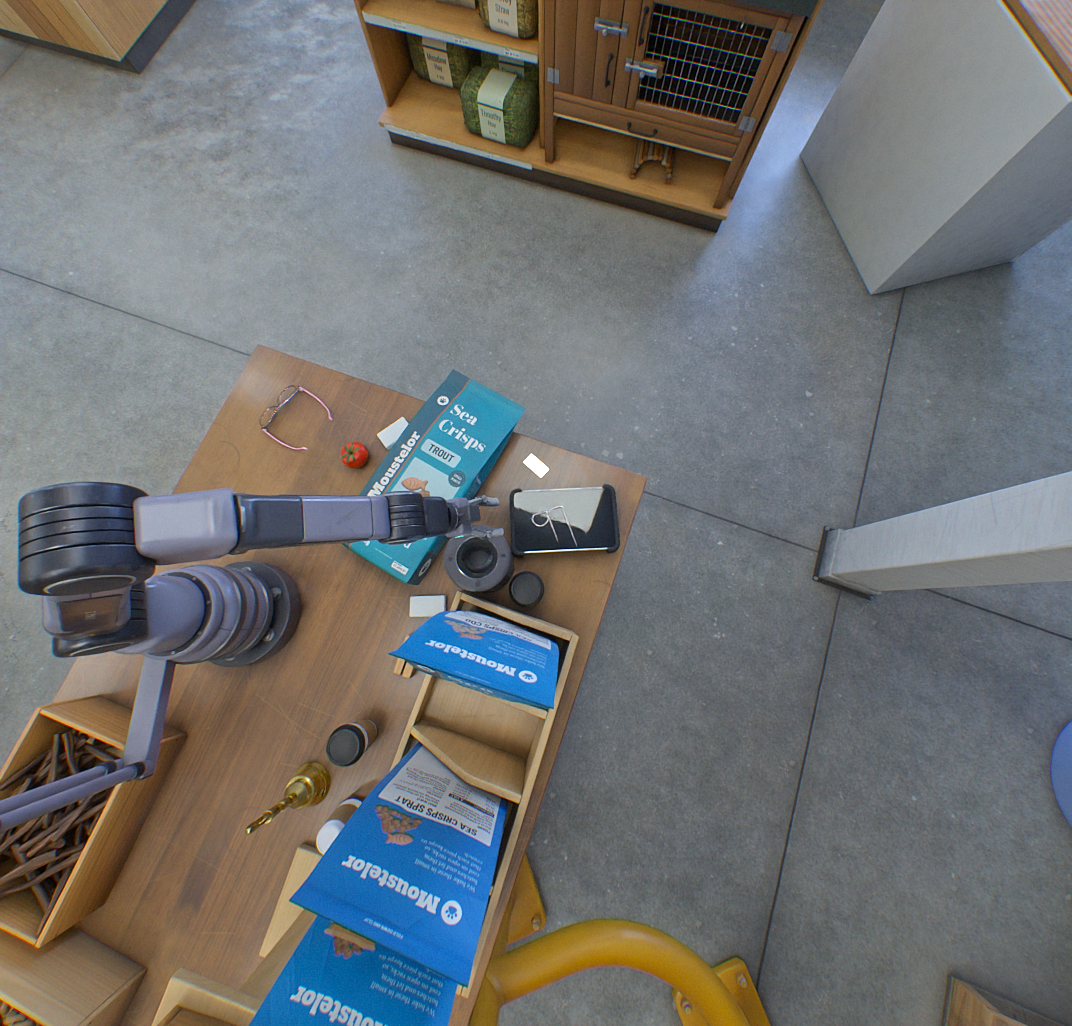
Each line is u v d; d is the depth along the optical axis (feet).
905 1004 4.423
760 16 4.326
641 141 6.305
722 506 5.657
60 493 1.188
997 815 4.787
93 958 2.643
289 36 7.827
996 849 4.714
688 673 5.198
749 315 6.298
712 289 6.413
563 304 6.412
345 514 1.670
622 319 6.331
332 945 1.777
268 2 8.044
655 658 5.245
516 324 6.352
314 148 7.210
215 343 6.394
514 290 6.487
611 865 4.762
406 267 6.625
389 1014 1.630
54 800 1.919
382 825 1.887
